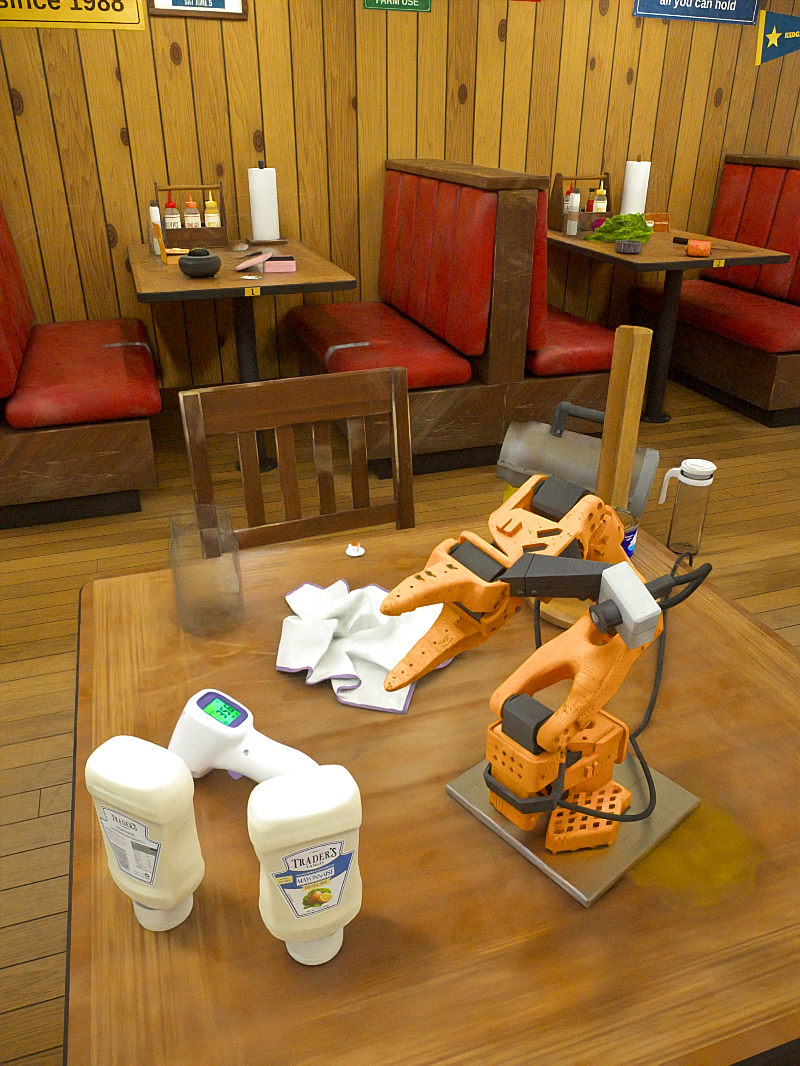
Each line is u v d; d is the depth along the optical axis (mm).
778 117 4204
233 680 842
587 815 645
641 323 4343
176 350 3773
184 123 3371
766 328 3464
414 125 3660
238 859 641
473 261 2857
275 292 2717
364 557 1072
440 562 458
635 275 4353
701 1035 520
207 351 3820
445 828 670
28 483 2685
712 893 614
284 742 760
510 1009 535
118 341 3214
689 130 4083
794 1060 523
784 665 866
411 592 425
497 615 480
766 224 3957
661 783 699
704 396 4051
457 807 690
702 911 600
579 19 3679
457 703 810
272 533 1532
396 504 1613
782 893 614
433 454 3156
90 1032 521
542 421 3210
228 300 3746
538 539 487
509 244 2840
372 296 3952
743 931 586
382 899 609
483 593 452
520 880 625
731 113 4113
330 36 3397
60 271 3472
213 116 3393
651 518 2846
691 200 4260
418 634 912
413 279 3428
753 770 729
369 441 3011
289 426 1487
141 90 3271
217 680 842
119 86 3241
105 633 916
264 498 2985
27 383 2730
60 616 2292
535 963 564
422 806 691
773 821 676
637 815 627
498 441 3187
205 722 671
